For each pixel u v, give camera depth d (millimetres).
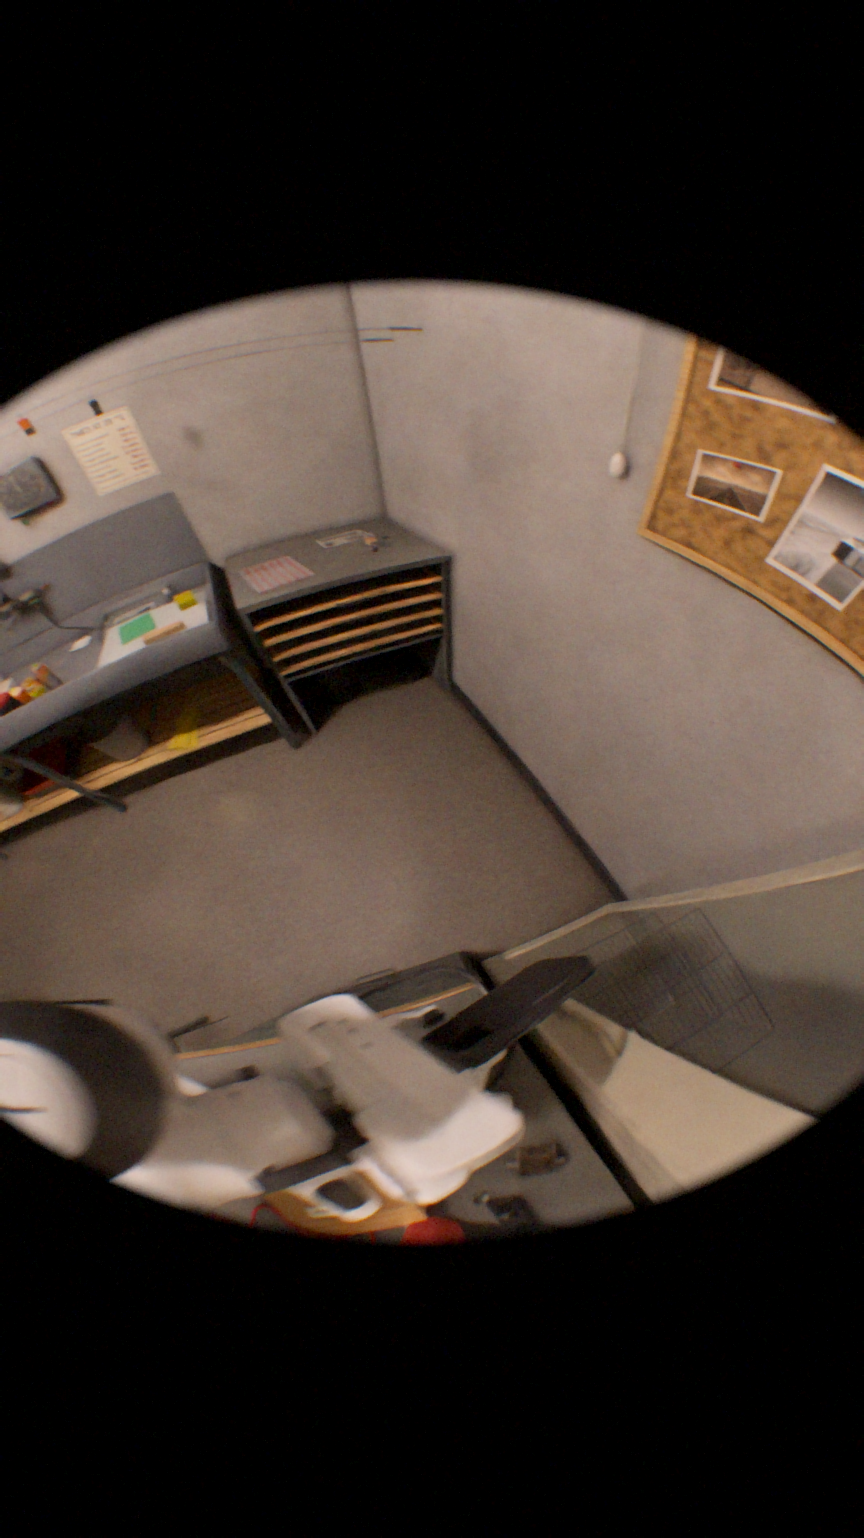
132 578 1202
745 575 379
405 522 1296
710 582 448
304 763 1736
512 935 1241
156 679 1096
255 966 1223
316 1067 189
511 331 315
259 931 1305
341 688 1804
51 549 911
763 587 365
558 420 445
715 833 693
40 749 1500
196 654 1050
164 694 1851
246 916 1342
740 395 184
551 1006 225
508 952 1096
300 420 878
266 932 1302
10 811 1376
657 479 386
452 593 1320
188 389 619
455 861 1424
